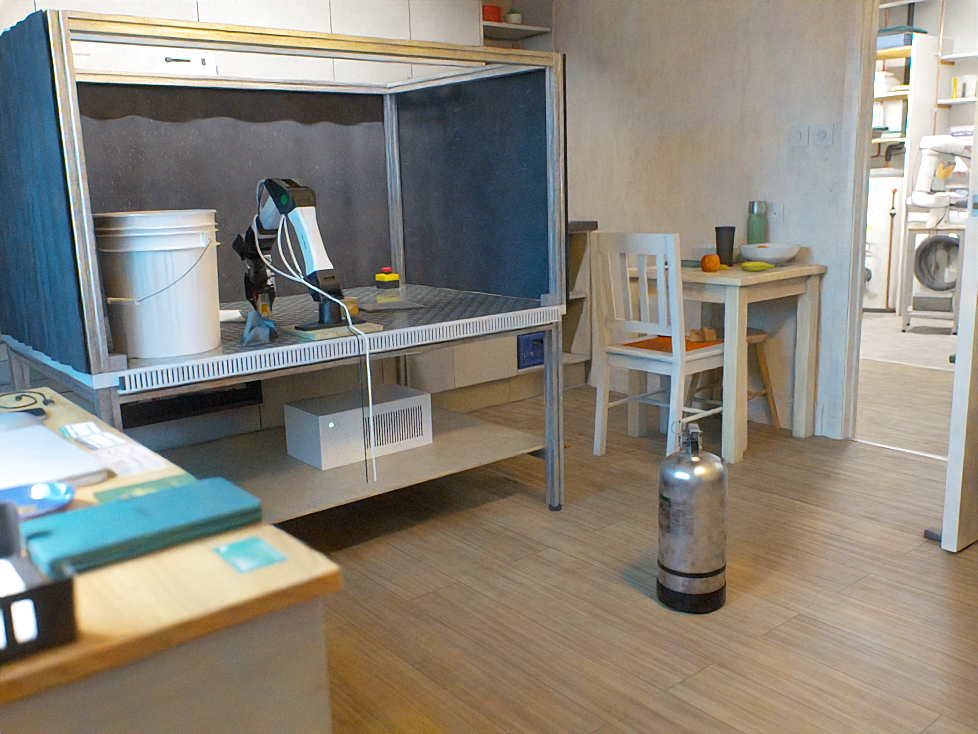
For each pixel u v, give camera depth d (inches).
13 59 84.14
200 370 85.71
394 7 162.06
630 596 96.60
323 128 134.47
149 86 117.91
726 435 139.67
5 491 44.16
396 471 111.61
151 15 135.95
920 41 258.27
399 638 89.20
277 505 100.98
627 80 174.71
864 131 141.23
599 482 132.95
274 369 92.75
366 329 98.74
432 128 133.89
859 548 107.02
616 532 114.08
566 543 111.13
